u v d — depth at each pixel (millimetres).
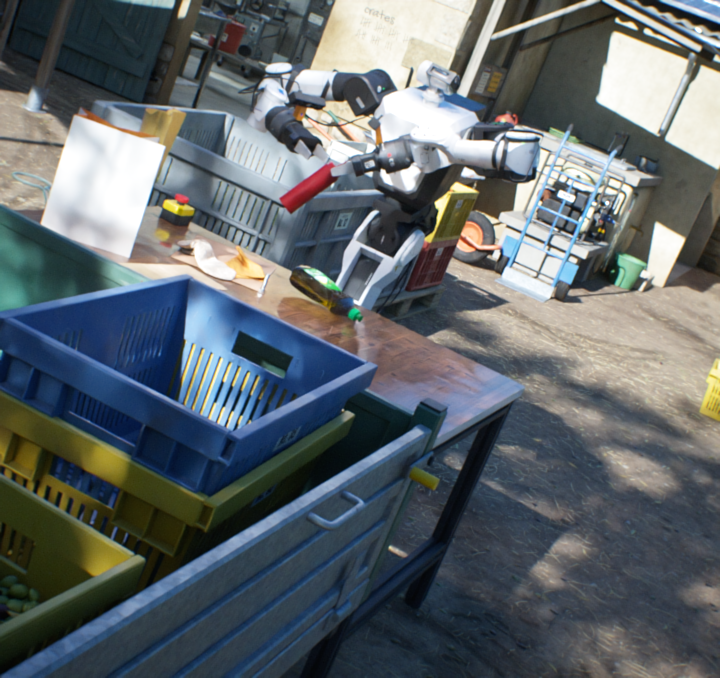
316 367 2060
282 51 15888
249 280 3332
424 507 4269
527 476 4994
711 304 11821
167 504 1569
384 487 2002
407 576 3171
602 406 6535
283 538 1603
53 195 3036
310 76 3692
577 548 4449
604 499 5087
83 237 3081
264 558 1565
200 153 4779
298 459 1838
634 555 4601
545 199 9561
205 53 13172
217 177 4802
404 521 4088
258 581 1554
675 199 11478
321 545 1764
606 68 11565
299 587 1762
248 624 1612
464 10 9185
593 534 4648
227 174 4751
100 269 2306
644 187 10913
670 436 6471
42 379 1627
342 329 3234
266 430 1611
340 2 9536
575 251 9344
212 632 1506
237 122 5972
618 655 3739
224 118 5950
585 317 8737
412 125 3499
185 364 2128
